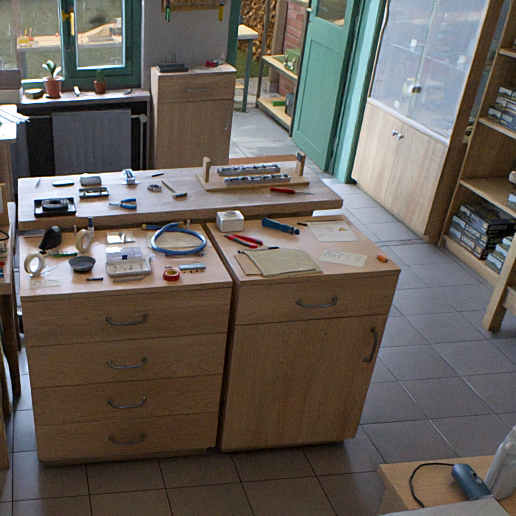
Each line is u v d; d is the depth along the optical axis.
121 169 5.000
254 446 2.792
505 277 3.304
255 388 2.545
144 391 2.512
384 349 3.376
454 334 3.463
